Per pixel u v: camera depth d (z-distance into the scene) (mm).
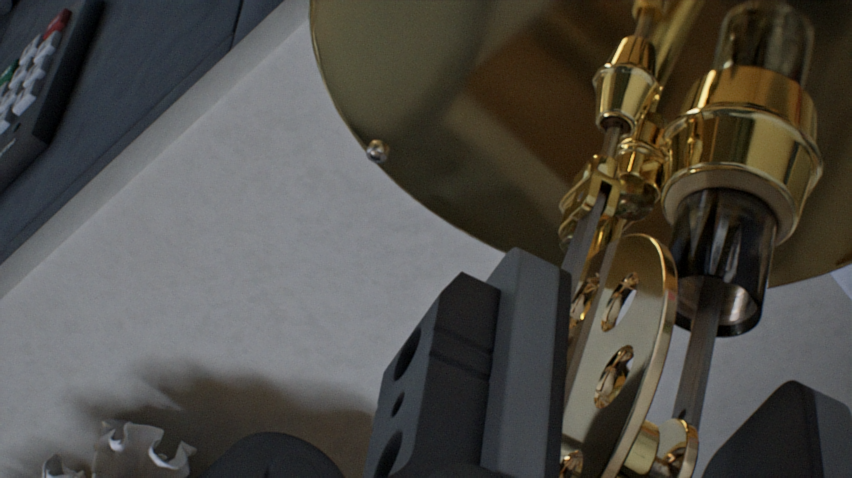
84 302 460
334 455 499
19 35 1018
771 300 442
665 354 165
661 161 224
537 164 233
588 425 171
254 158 420
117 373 480
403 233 434
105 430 484
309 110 408
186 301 457
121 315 463
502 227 247
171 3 743
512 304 167
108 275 452
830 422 178
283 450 135
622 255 188
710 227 205
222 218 435
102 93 746
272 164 421
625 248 189
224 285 452
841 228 226
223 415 490
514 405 155
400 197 425
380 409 170
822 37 200
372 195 426
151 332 467
